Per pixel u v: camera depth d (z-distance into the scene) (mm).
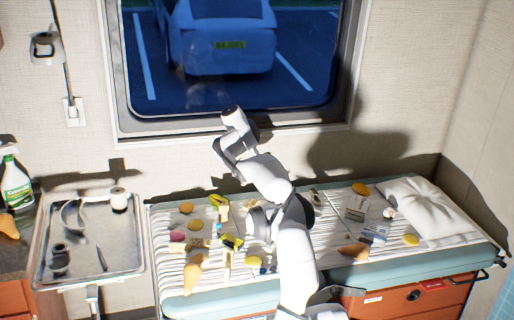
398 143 2371
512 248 2075
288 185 1410
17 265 1565
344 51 2010
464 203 2352
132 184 2043
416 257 1850
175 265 1720
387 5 1958
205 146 2052
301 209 1414
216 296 1610
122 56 1743
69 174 1932
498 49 2044
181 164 2063
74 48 1684
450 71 2232
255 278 1694
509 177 2052
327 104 2153
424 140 2412
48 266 1461
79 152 1895
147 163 2011
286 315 1281
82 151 1896
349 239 1913
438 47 2141
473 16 2110
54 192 1954
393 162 2428
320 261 1792
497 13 2030
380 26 1999
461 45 2173
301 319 1275
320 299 1708
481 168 2213
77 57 1703
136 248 1608
